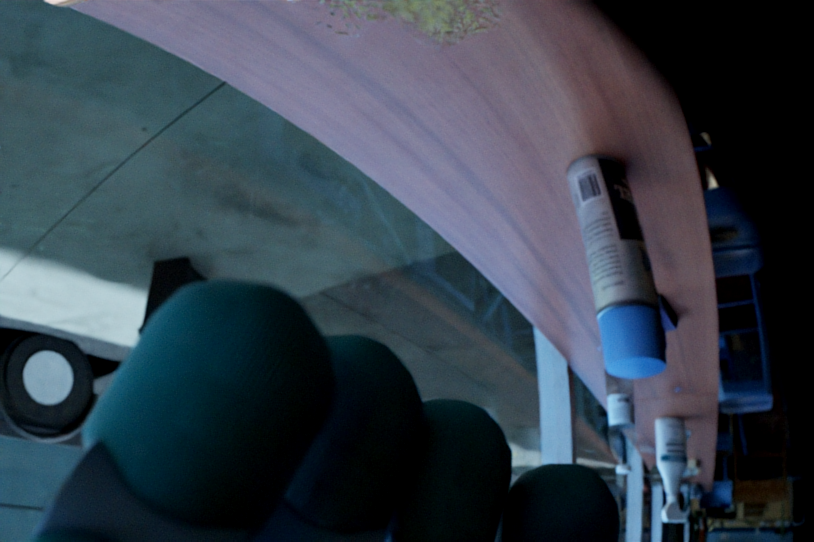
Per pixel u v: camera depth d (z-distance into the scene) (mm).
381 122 398
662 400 958
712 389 800
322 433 52
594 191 350
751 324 2003
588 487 55
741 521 5813
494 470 58
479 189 461
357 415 52
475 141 390
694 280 469
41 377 4282
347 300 3237
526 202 458
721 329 2233
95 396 4560
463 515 59
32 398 4248
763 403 1447
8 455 4150
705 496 3081
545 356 1028
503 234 532
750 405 1515
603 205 345
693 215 355
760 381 1378
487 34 260
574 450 983
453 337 3552
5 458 4135
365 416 51
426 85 337
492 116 349
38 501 4286
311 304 3374
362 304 3263
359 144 437
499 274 629
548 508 57
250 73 363
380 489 53
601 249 353
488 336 3410
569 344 800
